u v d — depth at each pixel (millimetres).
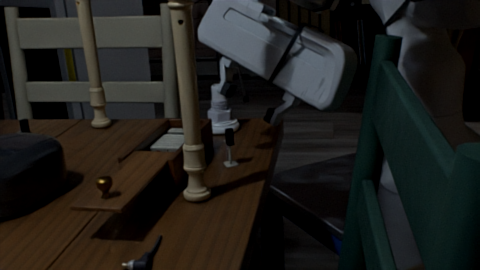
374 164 617
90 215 581
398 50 580
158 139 724
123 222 561
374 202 567
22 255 512
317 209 913
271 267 1085
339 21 3854
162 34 1131
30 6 2237
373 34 4227
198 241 515
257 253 873
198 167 584
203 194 593
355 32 4069
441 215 274
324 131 3104
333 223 864
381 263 460
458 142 916
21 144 618
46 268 489
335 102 606
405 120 417
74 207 514
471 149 261
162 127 737
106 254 503
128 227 550
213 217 559
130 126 876
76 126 892
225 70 676
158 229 542
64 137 841
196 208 581
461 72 887
